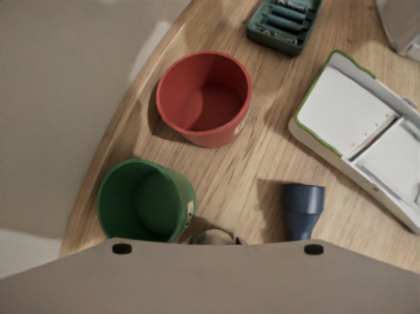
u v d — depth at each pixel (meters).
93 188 0.151
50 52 0.082
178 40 0.172
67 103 0.111
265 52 0.209
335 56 0.168
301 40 0.196
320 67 0.193
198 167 0.197
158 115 0.207
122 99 0.161
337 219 0.160
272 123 0.192
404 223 0.138
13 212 0.092
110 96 0.148
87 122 0.136
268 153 0.187
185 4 0.172
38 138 0.098
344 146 0.164
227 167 0.192
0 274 0.084
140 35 0.144
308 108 0.179
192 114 0.205
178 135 0.208
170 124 0.144
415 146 0.143
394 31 0.166
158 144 0.210
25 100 0.080
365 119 0.164
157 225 0.189
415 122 0.143
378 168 0.150
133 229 0.170
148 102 0.178
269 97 0.198
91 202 0.155
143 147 0.206
